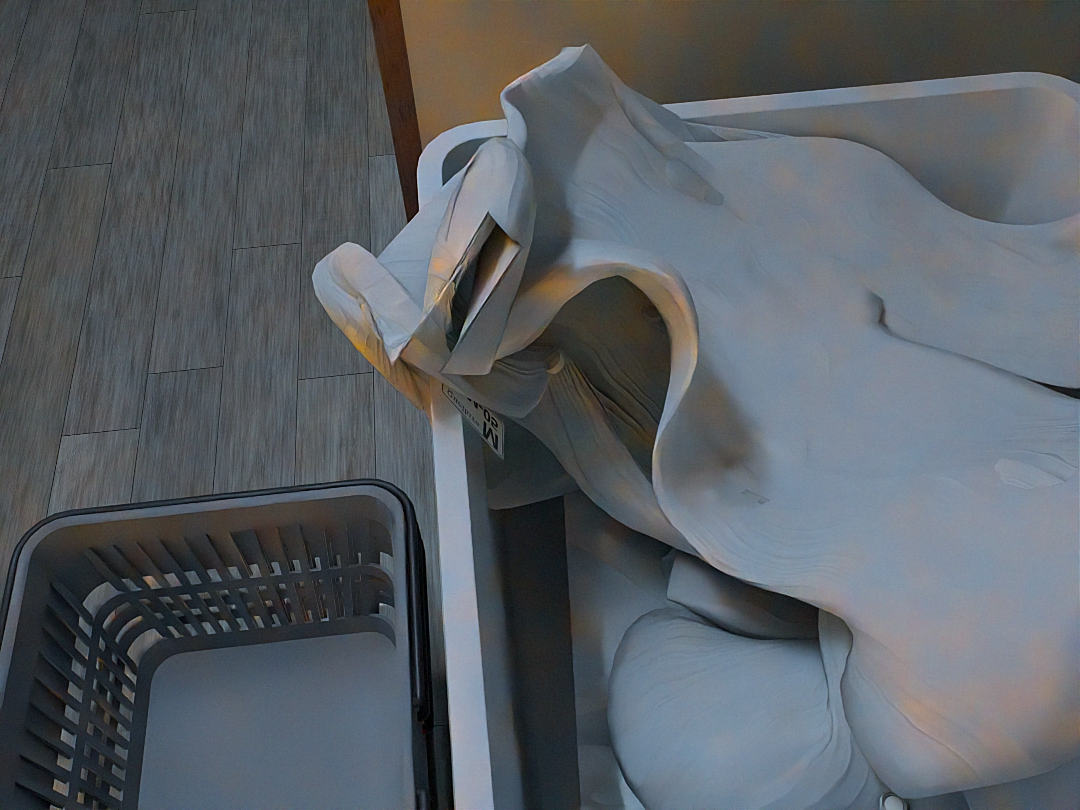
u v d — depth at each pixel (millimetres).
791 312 569
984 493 423
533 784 603
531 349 502
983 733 368
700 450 508
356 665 1112
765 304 570
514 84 509
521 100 512
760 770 435
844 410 536
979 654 368
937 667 373
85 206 1631
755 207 574
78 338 1477
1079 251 545
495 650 476
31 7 1939
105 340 1474
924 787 382
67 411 1404
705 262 570
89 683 985
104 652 1030
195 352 1458
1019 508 411
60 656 960
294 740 1068
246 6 1925
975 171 627
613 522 602
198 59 1837
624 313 566
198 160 1686
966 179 631
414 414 1388
